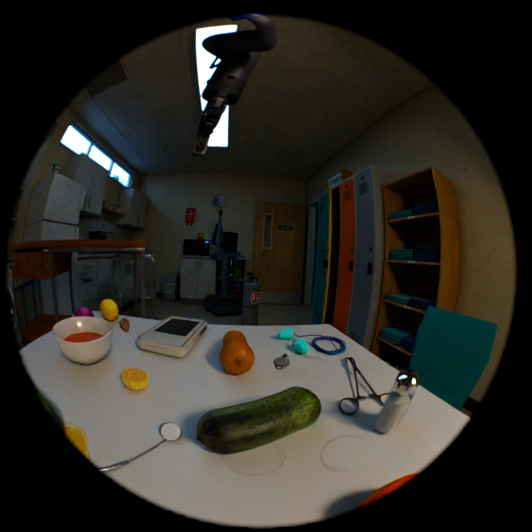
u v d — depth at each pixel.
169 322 0.475
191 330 0.443
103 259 2.019
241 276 4.233
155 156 2.973
